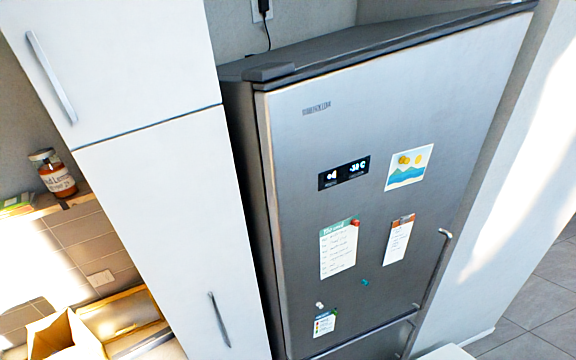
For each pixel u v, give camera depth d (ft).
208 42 2.146
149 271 3.195
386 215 3.272
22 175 3.726
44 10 1.775
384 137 2.628
